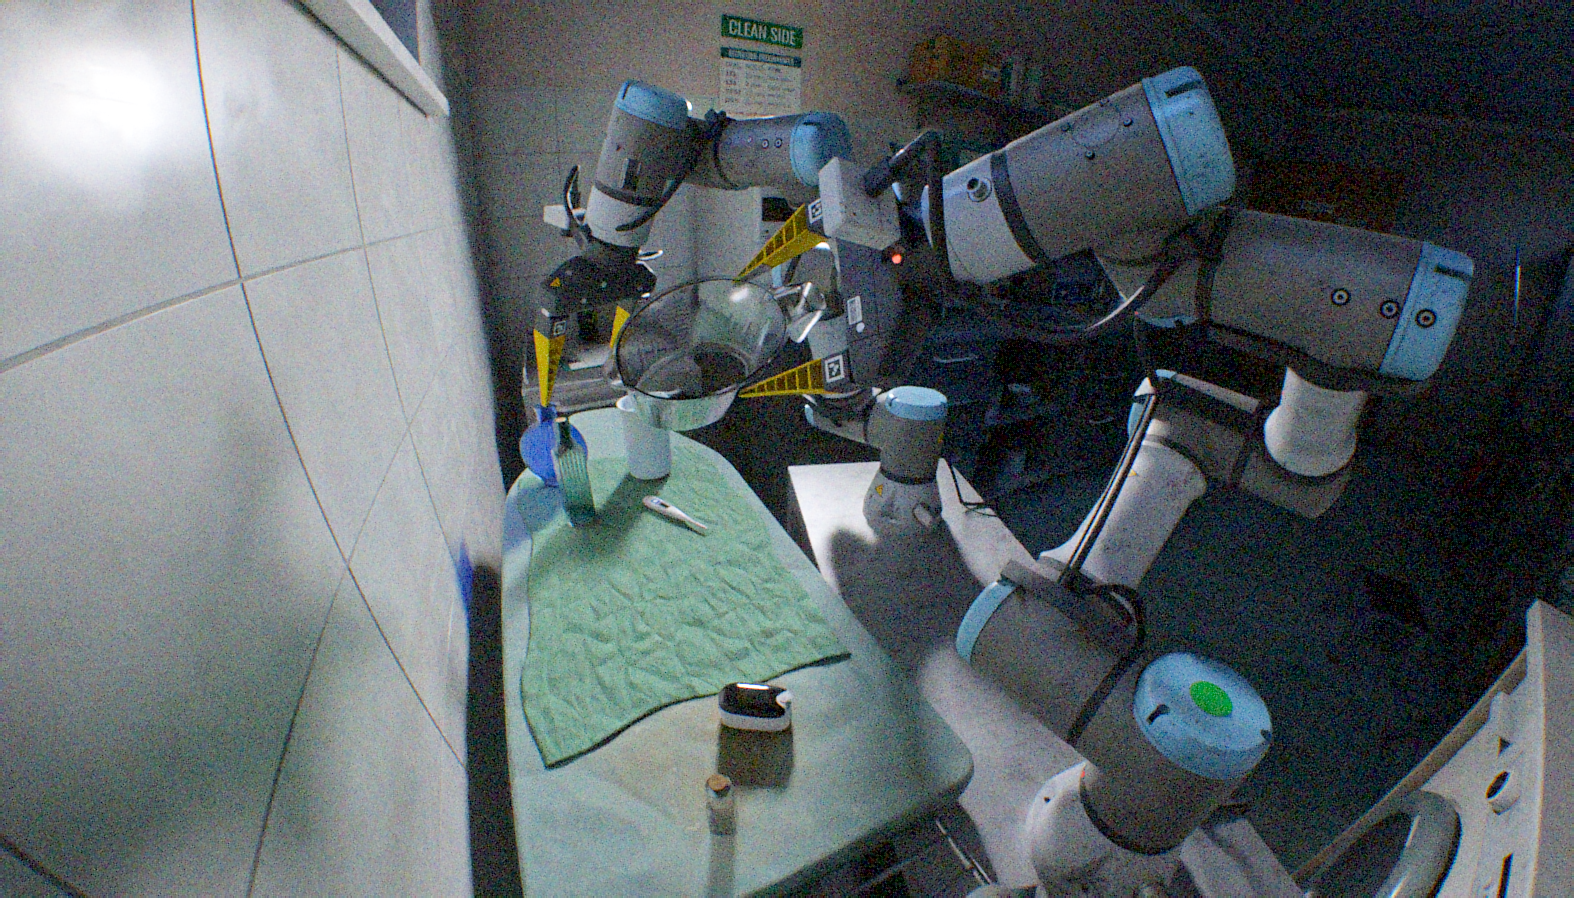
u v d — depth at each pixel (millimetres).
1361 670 1408
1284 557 2038
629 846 314
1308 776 1091
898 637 588
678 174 425
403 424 460
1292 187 3132
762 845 325
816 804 356
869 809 353
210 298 172
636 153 393
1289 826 976
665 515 697
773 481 1557
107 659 94
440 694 394
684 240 1692
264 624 182
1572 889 175
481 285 1245
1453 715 972
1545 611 448
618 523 673
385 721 277
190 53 142
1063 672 326
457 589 543
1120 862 296
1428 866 382
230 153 184
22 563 72
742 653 488
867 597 650
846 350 316
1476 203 2530
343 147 341
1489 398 2715
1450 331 149
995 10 1828
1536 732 306
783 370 1413
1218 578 1909
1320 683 1379
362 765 230
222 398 178
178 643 126
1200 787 249
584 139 1403
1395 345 168
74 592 87
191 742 118
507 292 1484
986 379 1833
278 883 132
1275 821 995
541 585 551
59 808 63
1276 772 1118
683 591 564
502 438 1253
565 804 336
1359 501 2547
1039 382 2309
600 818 330
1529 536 1275
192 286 159
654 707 423
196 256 162
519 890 408
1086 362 2110
